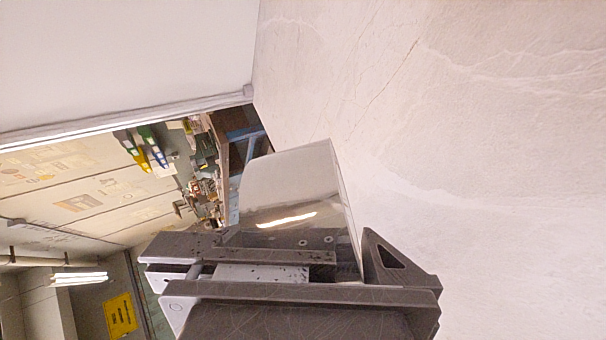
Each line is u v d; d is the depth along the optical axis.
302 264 0.100
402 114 0.384
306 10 0.514
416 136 0.374
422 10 0.307
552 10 0.212
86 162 1.914
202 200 2.529
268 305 0.087
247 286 0.090
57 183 1.991
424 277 0.122
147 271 0.107
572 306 0.268
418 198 0.410
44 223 2.474
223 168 1.486
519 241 0.294
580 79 0.210
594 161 0.218
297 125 0.730
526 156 0.261
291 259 0.101
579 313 0.264
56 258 3.269
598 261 0.237
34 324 3.239
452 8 0.278
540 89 0.235
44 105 0.677
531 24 0.226
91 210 2.678
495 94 0.268
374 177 0.493
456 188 0.344
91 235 3.333
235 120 1.303
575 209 0.240
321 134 0.623
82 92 0.693
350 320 0.083
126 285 4.578
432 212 0.394
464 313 0.402
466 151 0.315
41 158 1.667
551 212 0.257
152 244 0.108
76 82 0.659
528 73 0.238
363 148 0.495
